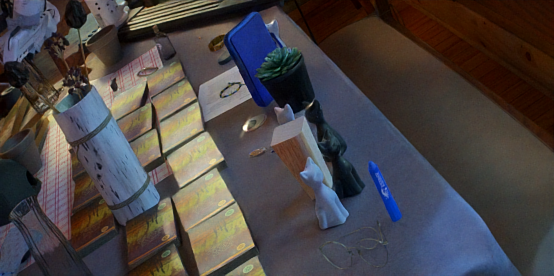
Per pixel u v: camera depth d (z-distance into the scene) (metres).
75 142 1.808
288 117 1.685
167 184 1.959
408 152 1.549
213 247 1.597
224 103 2.169
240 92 2.174
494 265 1.221
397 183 1.501
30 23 2.328
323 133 1.652
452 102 2.204
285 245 1.522
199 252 1.606
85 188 2.123
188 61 2.563
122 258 1.781
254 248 1.534
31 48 2.403
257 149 1.841
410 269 1.299
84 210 2.011
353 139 1.702
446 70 2.368
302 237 1.516
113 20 3.119
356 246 1.339
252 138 1.931
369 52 2.684
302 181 1.581
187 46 2.682
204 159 1.916
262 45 2.008
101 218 1.936
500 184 1.838
